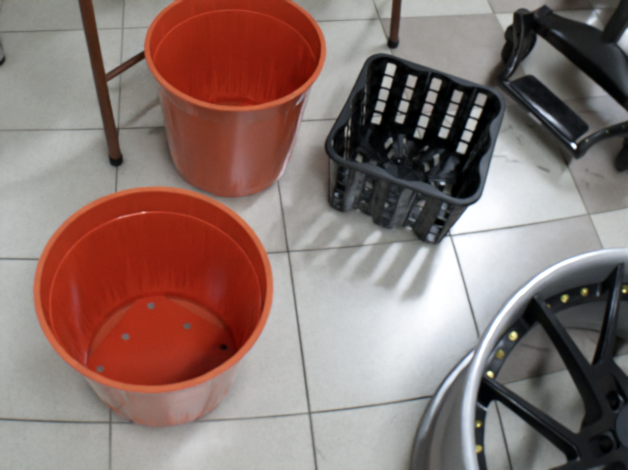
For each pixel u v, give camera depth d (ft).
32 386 3.222
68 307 3.074
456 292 3.575
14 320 3.519
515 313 2.699
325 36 5.240
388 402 3.111
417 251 3.804
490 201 4.037
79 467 2.887
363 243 3.871
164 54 4.154
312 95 4.786
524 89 4.388
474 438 2.266
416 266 3.728
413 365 3.258
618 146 4.284
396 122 4.385
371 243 3.867
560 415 2.920
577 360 2.486
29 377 3.261
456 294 3.565
